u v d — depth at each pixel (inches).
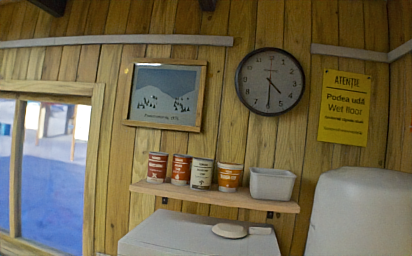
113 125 44.52
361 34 38.15
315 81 39.23
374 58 36.90
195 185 35.03
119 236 43.48
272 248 28.42
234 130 41.01
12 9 50.81
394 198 19.88
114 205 43.86
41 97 51.02
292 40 40.10
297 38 39.97
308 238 27.73
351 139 37.53
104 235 44.02
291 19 40.25
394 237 19.35
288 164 39.37
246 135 40.72
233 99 41.26
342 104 38.22
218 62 41.94
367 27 38.02
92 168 44.55
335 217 23.32
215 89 41.82
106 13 46.01
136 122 42.90
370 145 37.26
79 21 46.97
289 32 40.23
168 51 43.47
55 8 44.83
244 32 41.45
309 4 39.83
